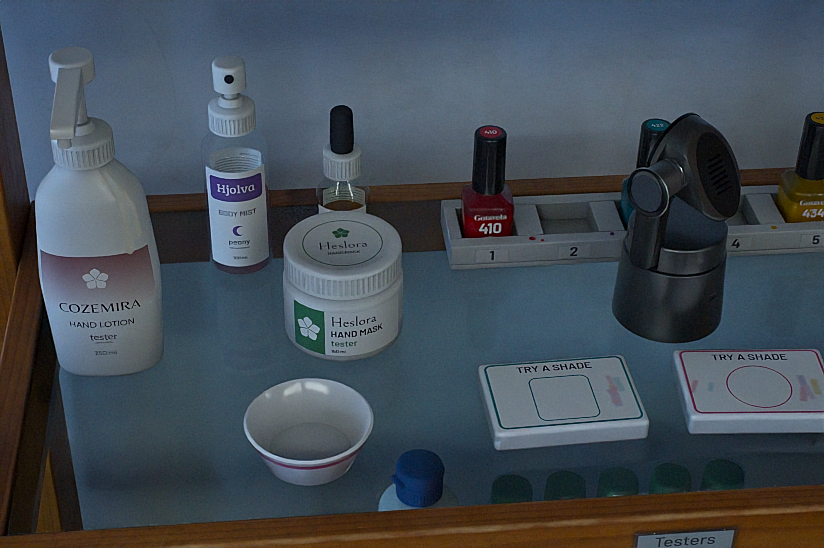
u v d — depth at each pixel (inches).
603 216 37.67
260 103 39.98
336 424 31.82
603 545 30.27
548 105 40.92
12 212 36.46
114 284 31.80
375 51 39.42
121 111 39.70
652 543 30.27
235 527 29.59
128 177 31.13
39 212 30.99
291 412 31.83
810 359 33.38
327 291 32.74
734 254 37.49
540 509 30.10
